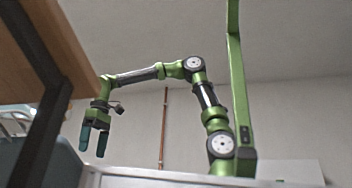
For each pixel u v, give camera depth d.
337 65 2.681
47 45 0.696
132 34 2.854
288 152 2.409
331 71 2.725
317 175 2.094
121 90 3.285
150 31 2.803
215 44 2.766
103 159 2.824
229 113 2.782
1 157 1.049
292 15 2.491
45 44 0.696
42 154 0.613
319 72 2.751
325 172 2.242
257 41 2.678
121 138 2.922
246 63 2.826
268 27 2.586
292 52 2.682
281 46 2.667
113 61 3.076
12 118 0.942
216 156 0.939
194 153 2.619
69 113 3.258
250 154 0.729
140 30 2.815
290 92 2.753
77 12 2.818
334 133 2.409
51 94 0.706
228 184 0.645
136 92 3.254
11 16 0.610
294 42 2.624
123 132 2.961
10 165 1.068
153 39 2.847
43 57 0.680
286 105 2.680
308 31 2.546
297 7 2.446
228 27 1.004
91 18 2.830
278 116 2.632
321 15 2.450
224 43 2.745
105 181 0.684
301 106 2.635
